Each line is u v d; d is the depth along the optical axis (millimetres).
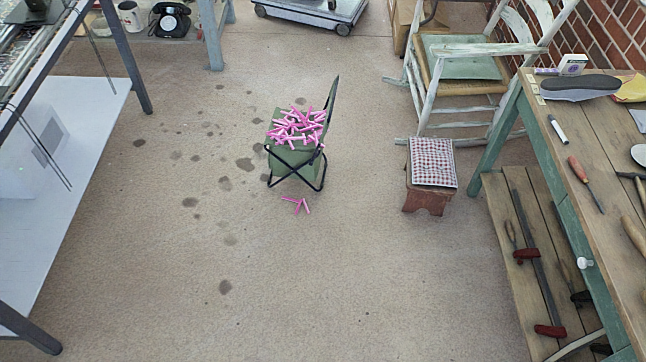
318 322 1789
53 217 1804
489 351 1731
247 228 2063
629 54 1760
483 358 1714
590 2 2022
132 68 2268
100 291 1853
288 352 1712
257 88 2694
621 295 1078
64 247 1980
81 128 2125
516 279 1710
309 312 1815
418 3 2256
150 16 2792
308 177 2116
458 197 2203
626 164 1349
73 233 2026
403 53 2876
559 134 1413
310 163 1956
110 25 2071
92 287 1863
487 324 1799
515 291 1678
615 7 1850
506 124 1804
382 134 2469
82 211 2103
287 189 2212
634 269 1123
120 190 2186
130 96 2624
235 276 1909
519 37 2143
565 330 1561
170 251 1978
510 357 1718
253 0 3078
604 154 1373
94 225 2055
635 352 1016
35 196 1853
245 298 1847
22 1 1653
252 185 2223
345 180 2256
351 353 1715
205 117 2525
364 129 2491
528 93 1566
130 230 2043
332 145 2408
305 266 1946
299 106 2600
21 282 1624
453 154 2083
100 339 1728
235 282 1891
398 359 1705
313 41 3015
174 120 2504
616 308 1084
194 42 2637
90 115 2183
